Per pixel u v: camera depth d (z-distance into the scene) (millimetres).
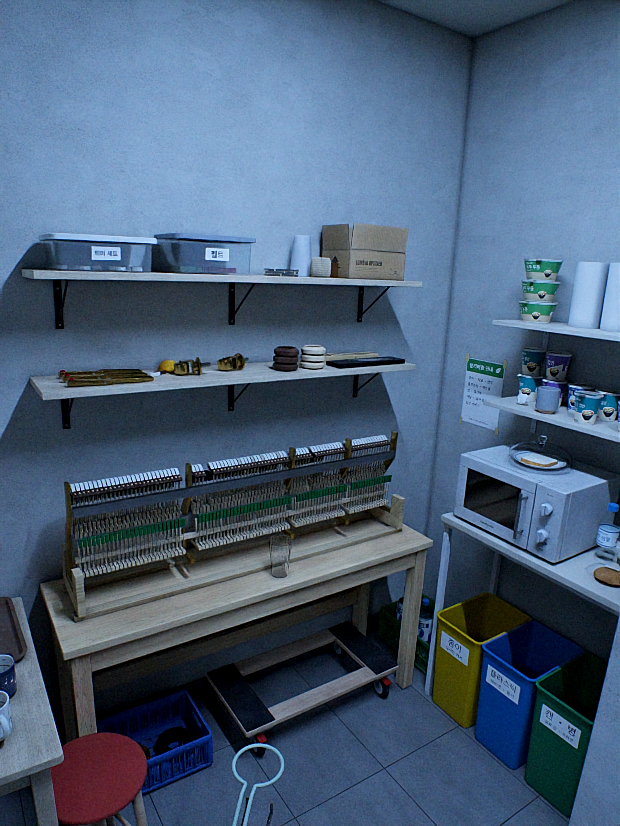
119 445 1963
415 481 2840
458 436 2720
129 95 1712
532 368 2220
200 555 2116
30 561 1885
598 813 1565
